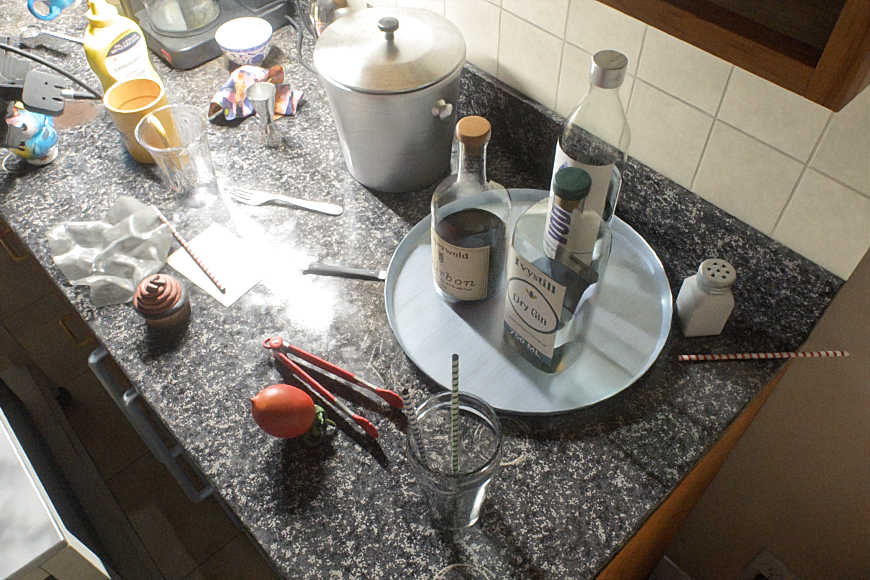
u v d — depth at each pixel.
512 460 0.759
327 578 0.686
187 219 0.996
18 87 0.890
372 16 0.952
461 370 0.828
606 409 0.795
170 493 1.704
